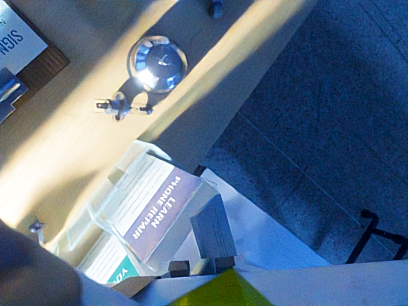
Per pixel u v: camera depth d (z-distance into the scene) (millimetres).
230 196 669
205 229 207
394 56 2011
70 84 536
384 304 113
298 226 1877
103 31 547
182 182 420
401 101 2059
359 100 1949
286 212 1842
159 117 589
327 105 1877
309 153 1862
